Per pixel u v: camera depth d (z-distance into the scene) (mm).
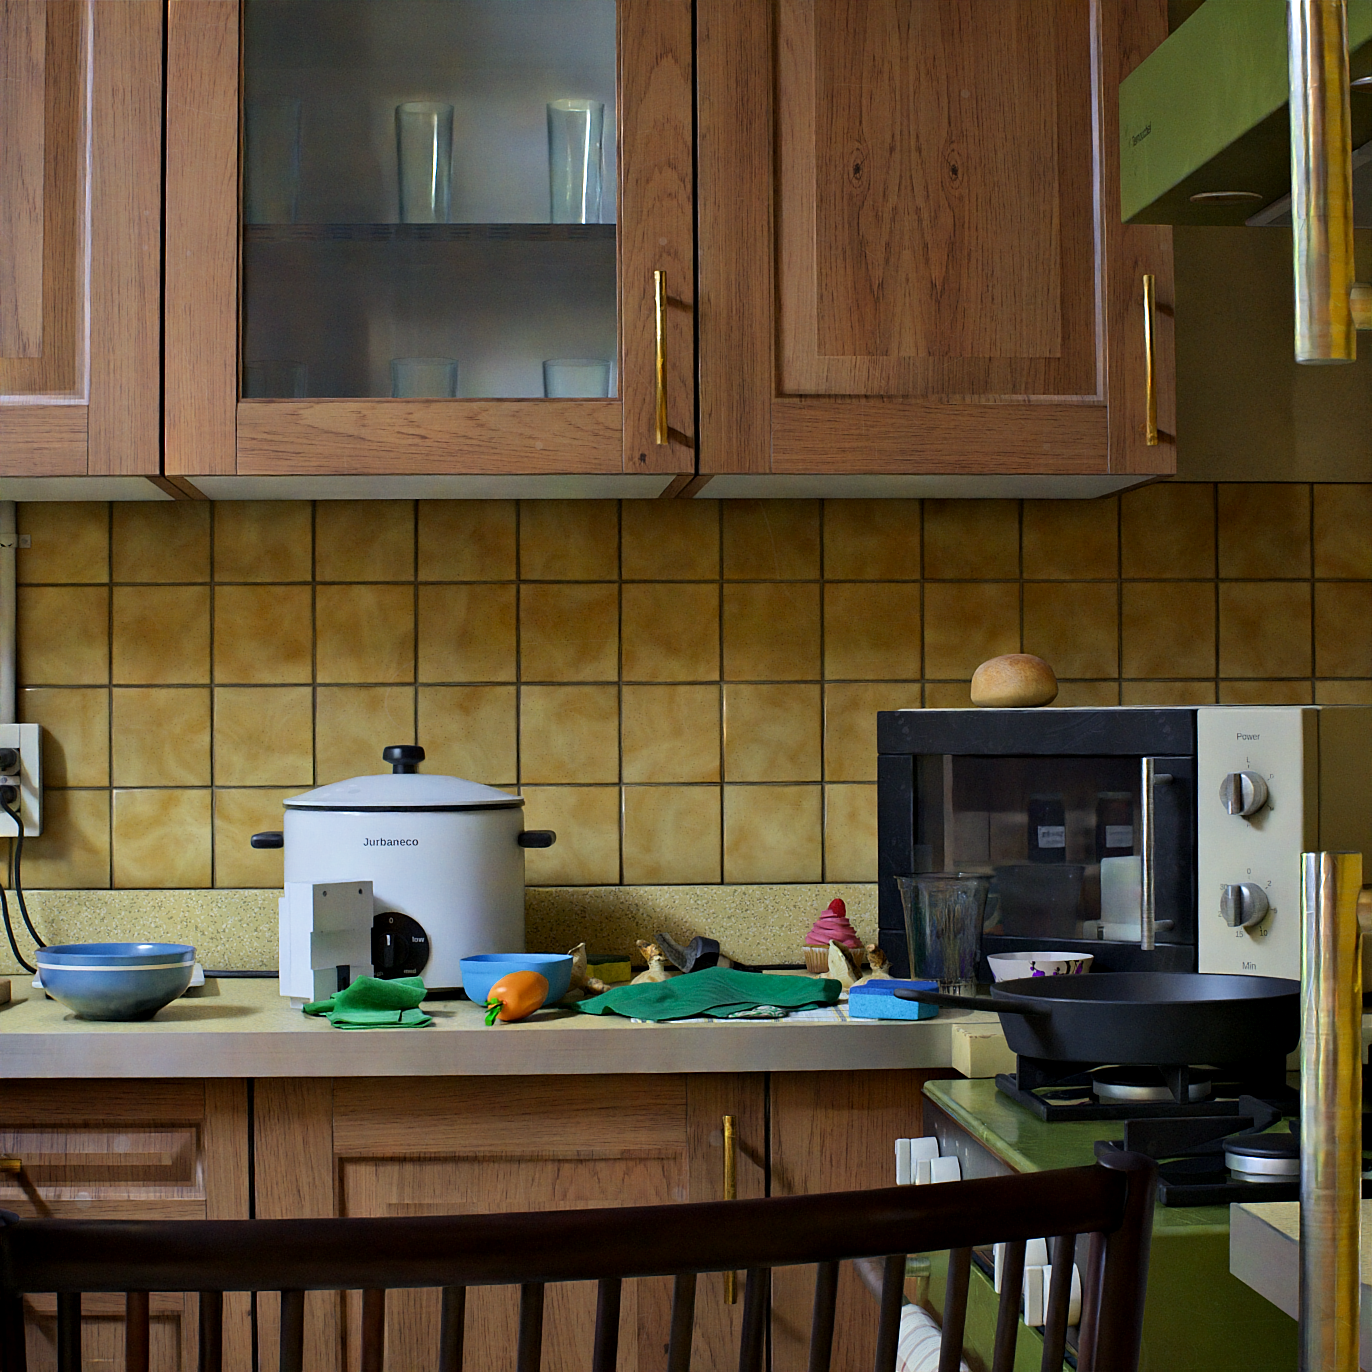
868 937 3256
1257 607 3317
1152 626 3308
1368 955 2753
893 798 2960
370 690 3240
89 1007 2692
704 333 2939
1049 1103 2293
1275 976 2680
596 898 3233
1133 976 2515
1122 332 2971
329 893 2809
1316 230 1045
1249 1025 2281
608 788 3259
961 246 2961
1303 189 1048
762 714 3273
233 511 3231
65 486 3010
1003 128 2965
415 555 3248
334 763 3236
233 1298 2644
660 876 3262
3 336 2886
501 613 3252
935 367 2960
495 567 3252
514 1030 2627
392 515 3244
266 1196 2648
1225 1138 2089
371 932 2883
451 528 3249
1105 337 2971
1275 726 2682
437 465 2917
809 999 2790
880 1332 1191
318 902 2799
